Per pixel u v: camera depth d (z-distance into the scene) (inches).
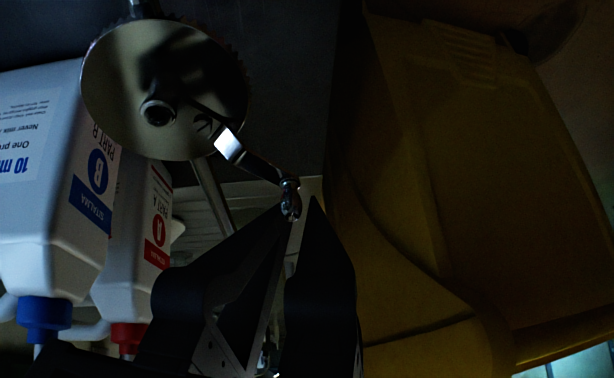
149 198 17.65
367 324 40.65
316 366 3.41
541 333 24.51
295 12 12.71
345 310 3.61
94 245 12.12
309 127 19.44
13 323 24.30
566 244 36.02
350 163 48.81
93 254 11.99
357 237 44.31
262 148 20.79
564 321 25.91
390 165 38.04
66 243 10.31
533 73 49.82
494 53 47.26
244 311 5.51
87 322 34.63
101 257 12.62
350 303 3.63
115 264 15.61
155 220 18.12
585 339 25.68
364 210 42.74
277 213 5.99
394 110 37.18
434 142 37.46
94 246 12.11
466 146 38.56
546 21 54.81
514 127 42.88
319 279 3.94
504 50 50.41
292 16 12.86
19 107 11.29
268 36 13.62
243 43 13.79
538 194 38.36
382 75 39.72
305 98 17.27
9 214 9.60
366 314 41.04
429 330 28.83
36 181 10.14
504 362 21.62
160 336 3.97
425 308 29.69
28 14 10.63
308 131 19.76
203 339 3.97
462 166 36.93
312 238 5.15
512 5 51.90
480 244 32.84
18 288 9.52
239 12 12.42
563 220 37.63
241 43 13.77
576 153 43.31
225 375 4.42
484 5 52.04
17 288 9.52
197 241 34.24
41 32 11.46
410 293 32.16
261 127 18.99
